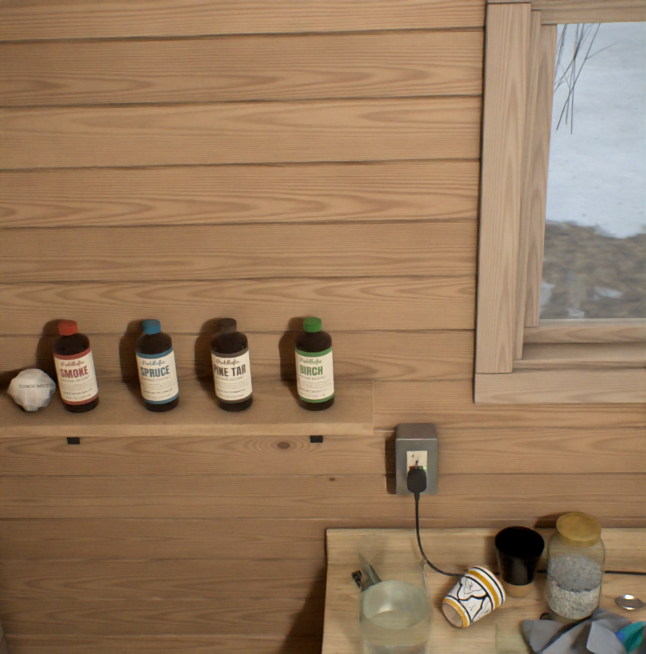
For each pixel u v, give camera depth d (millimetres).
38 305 1683
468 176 1546
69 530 1904
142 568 1939
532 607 1775
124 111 1523
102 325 1696
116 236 1619
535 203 1620
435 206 1571
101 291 1666
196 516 1875
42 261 1646
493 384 1697
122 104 1521
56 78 1504
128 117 1527
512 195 1541
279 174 1558
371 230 1595
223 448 1802
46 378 1665
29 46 1484
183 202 1587
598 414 1735
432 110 1502
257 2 1440
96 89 1509
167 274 1647
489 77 1459
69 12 1459
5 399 1711
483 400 1712
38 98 1519
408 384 1724
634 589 1803
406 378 1717
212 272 1641
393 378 1719
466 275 1628
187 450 1807
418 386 1725
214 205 1587
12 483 1858
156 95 1509
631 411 1729
